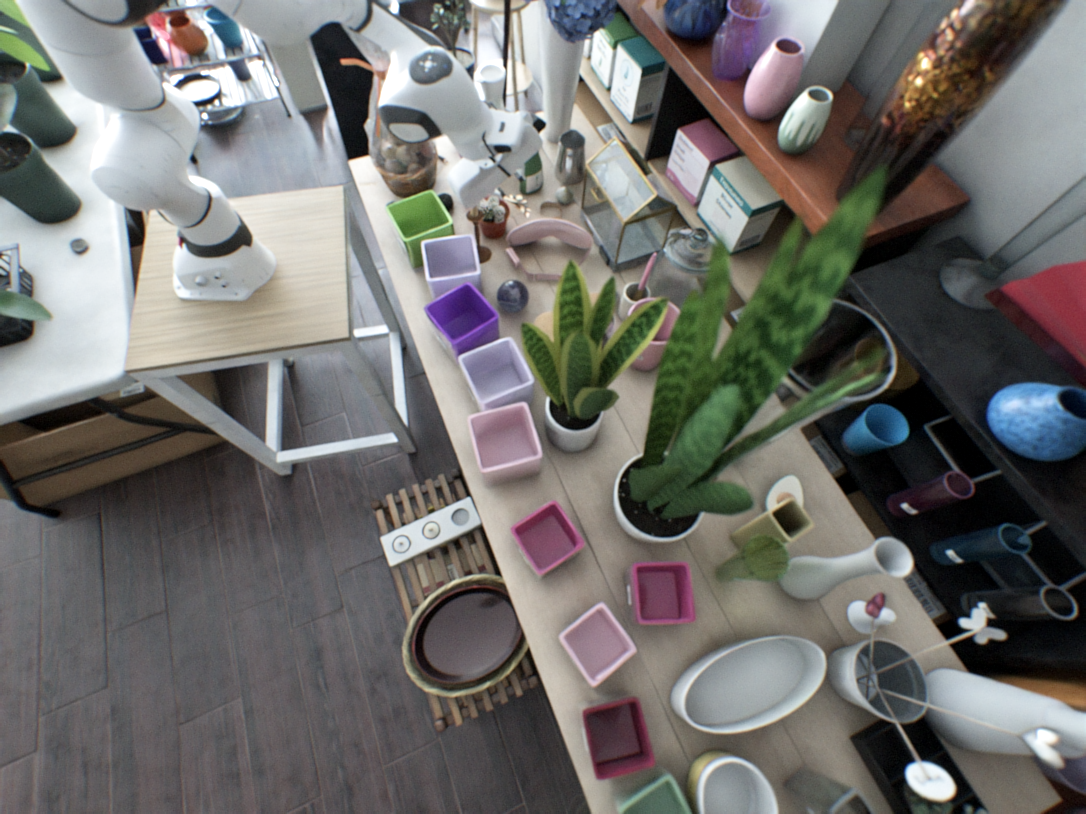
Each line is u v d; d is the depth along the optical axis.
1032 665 0.878
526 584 0.971
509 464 0.957
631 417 1.127
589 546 1.005
